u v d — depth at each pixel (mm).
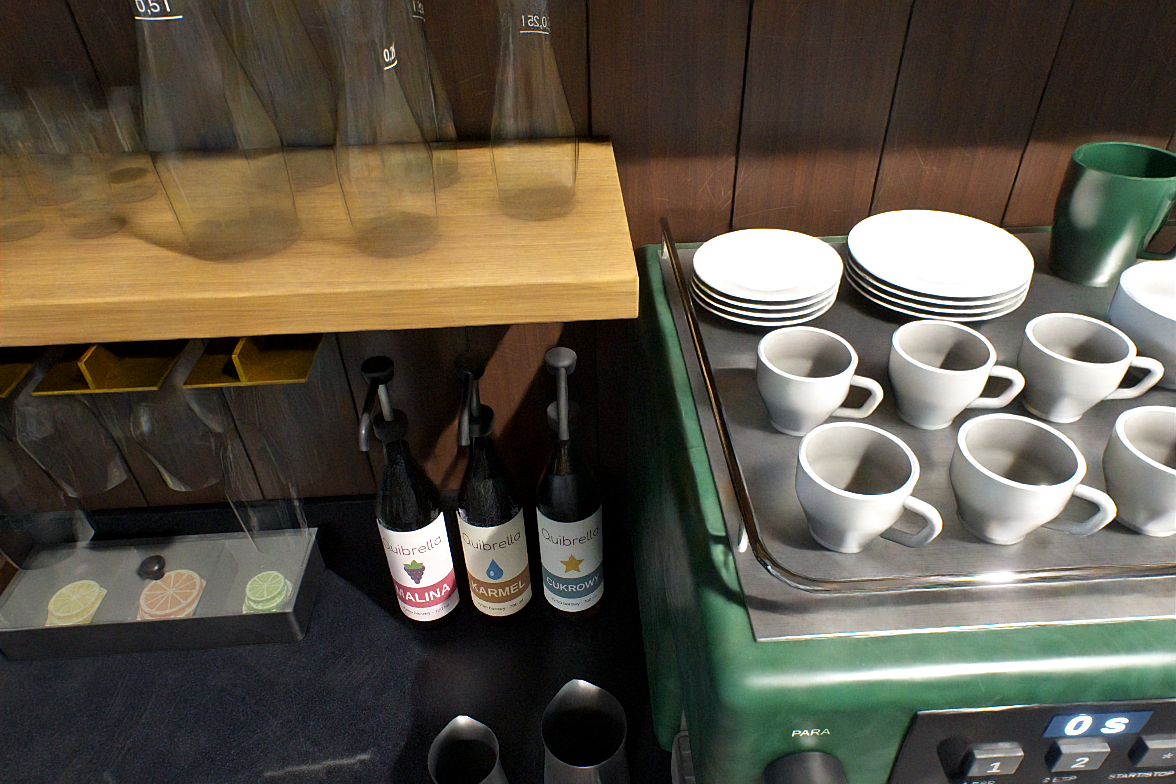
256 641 906
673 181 761
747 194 773
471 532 825
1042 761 422
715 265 645
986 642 396
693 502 479
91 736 832
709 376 514
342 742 819
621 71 696
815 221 796
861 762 416
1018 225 813
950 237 677
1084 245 645
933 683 384
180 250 556
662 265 710
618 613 940
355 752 811
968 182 780
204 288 513
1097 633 399
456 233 571
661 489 566
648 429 640
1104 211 621
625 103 713
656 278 695
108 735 832
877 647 394
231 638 900
